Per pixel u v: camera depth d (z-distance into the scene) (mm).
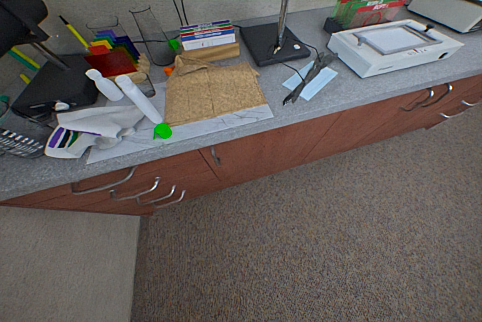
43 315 460
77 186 423
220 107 417
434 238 954
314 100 432
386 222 1007
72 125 305
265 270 889
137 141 367
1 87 493
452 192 1099
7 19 317
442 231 973
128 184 542
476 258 897
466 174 1168
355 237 966
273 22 719
